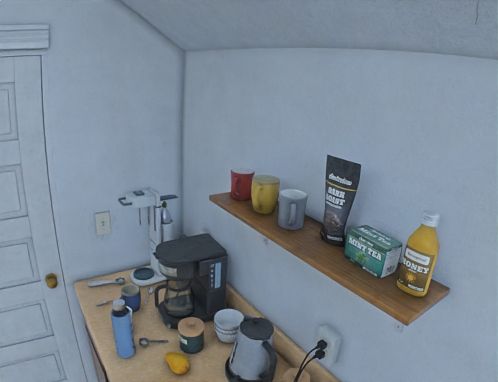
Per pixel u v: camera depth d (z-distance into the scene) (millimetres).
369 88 870
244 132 1359
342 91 945
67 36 1357
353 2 709
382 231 902
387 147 855
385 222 890
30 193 1465
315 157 1069
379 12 691
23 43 1246
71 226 1622
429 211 694
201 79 1579
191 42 1508
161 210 1734
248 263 1467
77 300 1745
